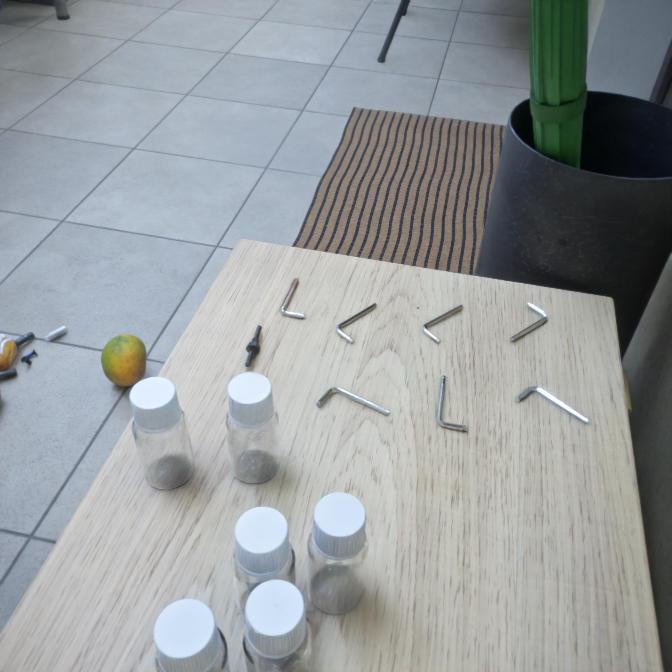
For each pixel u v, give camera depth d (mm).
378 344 609
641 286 703
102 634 409
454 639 414
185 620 330
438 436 532
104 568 441
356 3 2521
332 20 2370
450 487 496
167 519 469
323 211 1430
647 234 649
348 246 1341
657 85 1737
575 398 568
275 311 638
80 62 2002
